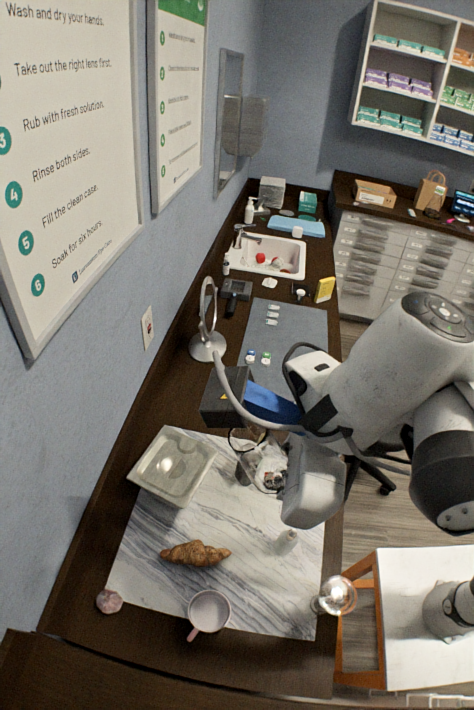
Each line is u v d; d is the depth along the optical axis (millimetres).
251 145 1805
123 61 490
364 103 1955
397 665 674
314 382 372
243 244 1872
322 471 371
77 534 694
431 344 251
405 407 294
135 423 965
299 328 1395
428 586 821
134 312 868
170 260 1077
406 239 2131
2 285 374
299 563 767
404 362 268
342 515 862
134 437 975
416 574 850
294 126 2180
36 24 289
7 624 453
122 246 672
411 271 2276
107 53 440
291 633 648
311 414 355
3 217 351
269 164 2407
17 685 442
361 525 1581
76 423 658
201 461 862
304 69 1899
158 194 796
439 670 653
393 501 1673
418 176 2205
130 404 958
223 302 1493
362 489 1724
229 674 584
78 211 504
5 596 451
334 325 1431
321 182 2418
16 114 318
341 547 799
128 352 878
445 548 901
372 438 335
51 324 493
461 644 694
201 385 1161
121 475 909
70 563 646
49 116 372
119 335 802
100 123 490
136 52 505
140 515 834
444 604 704
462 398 271
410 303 273
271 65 1922
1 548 443
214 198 1515
